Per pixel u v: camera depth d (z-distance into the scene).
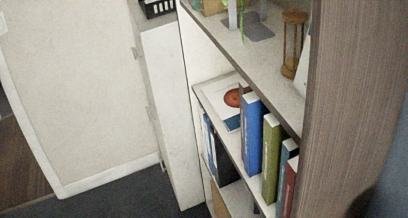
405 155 0.568
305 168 0.492
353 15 0.361
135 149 2.011
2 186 2.092
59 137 1.738
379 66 0.440
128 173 2.077
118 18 1.533
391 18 0.396
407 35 0.437
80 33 1.488
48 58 1.477
